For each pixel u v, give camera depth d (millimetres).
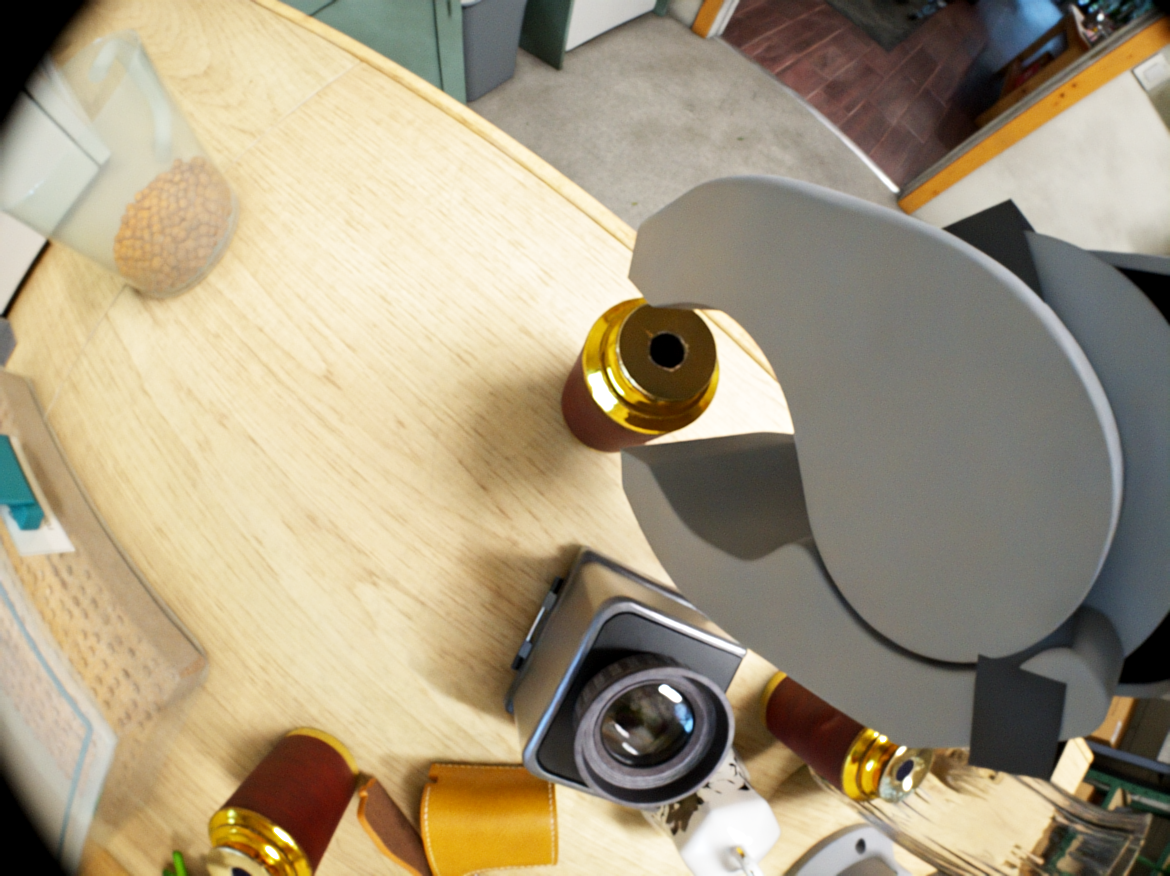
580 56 1265
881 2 1769
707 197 78
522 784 195
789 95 1441
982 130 1056
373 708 206
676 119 1311
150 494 185
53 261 165
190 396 196
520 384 239
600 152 1240
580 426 206
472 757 214
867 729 172
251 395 206
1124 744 1245
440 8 673
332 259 221
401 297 229
